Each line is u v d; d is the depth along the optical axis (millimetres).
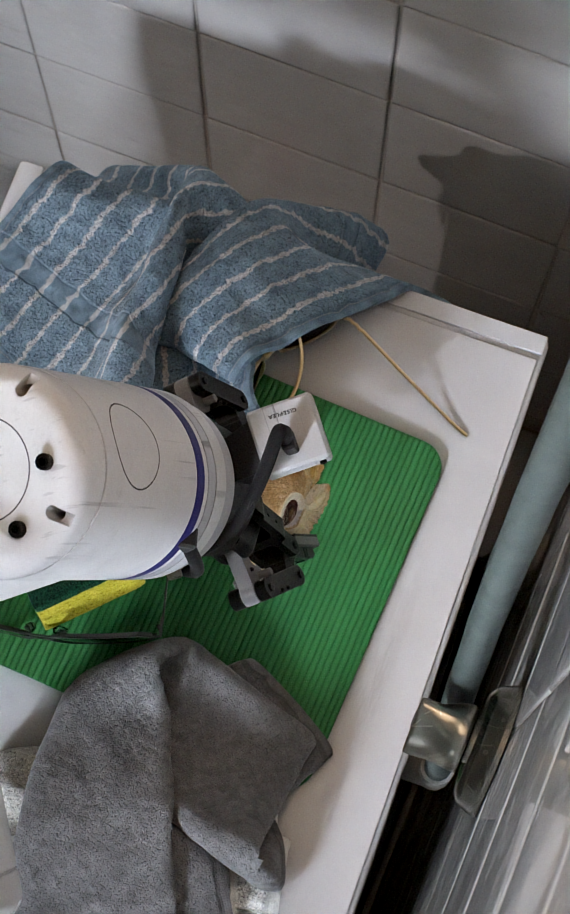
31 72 1671
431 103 1430
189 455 991
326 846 1237
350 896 1230
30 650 1264
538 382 1915
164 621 1268
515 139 1432
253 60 1479
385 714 1257
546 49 1288
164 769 1191
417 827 1814
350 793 1245
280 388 1306
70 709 1216
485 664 1026
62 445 893
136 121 1686
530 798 766
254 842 1169
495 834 869
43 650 1264
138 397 981
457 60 1352
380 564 1276
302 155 1615
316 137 1570
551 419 695
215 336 1262
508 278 1692
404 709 1258
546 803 695
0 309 1320
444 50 1345
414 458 1294
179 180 1357
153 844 1173
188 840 1189
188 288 1286
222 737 1225
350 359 1315
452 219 1618
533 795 758
